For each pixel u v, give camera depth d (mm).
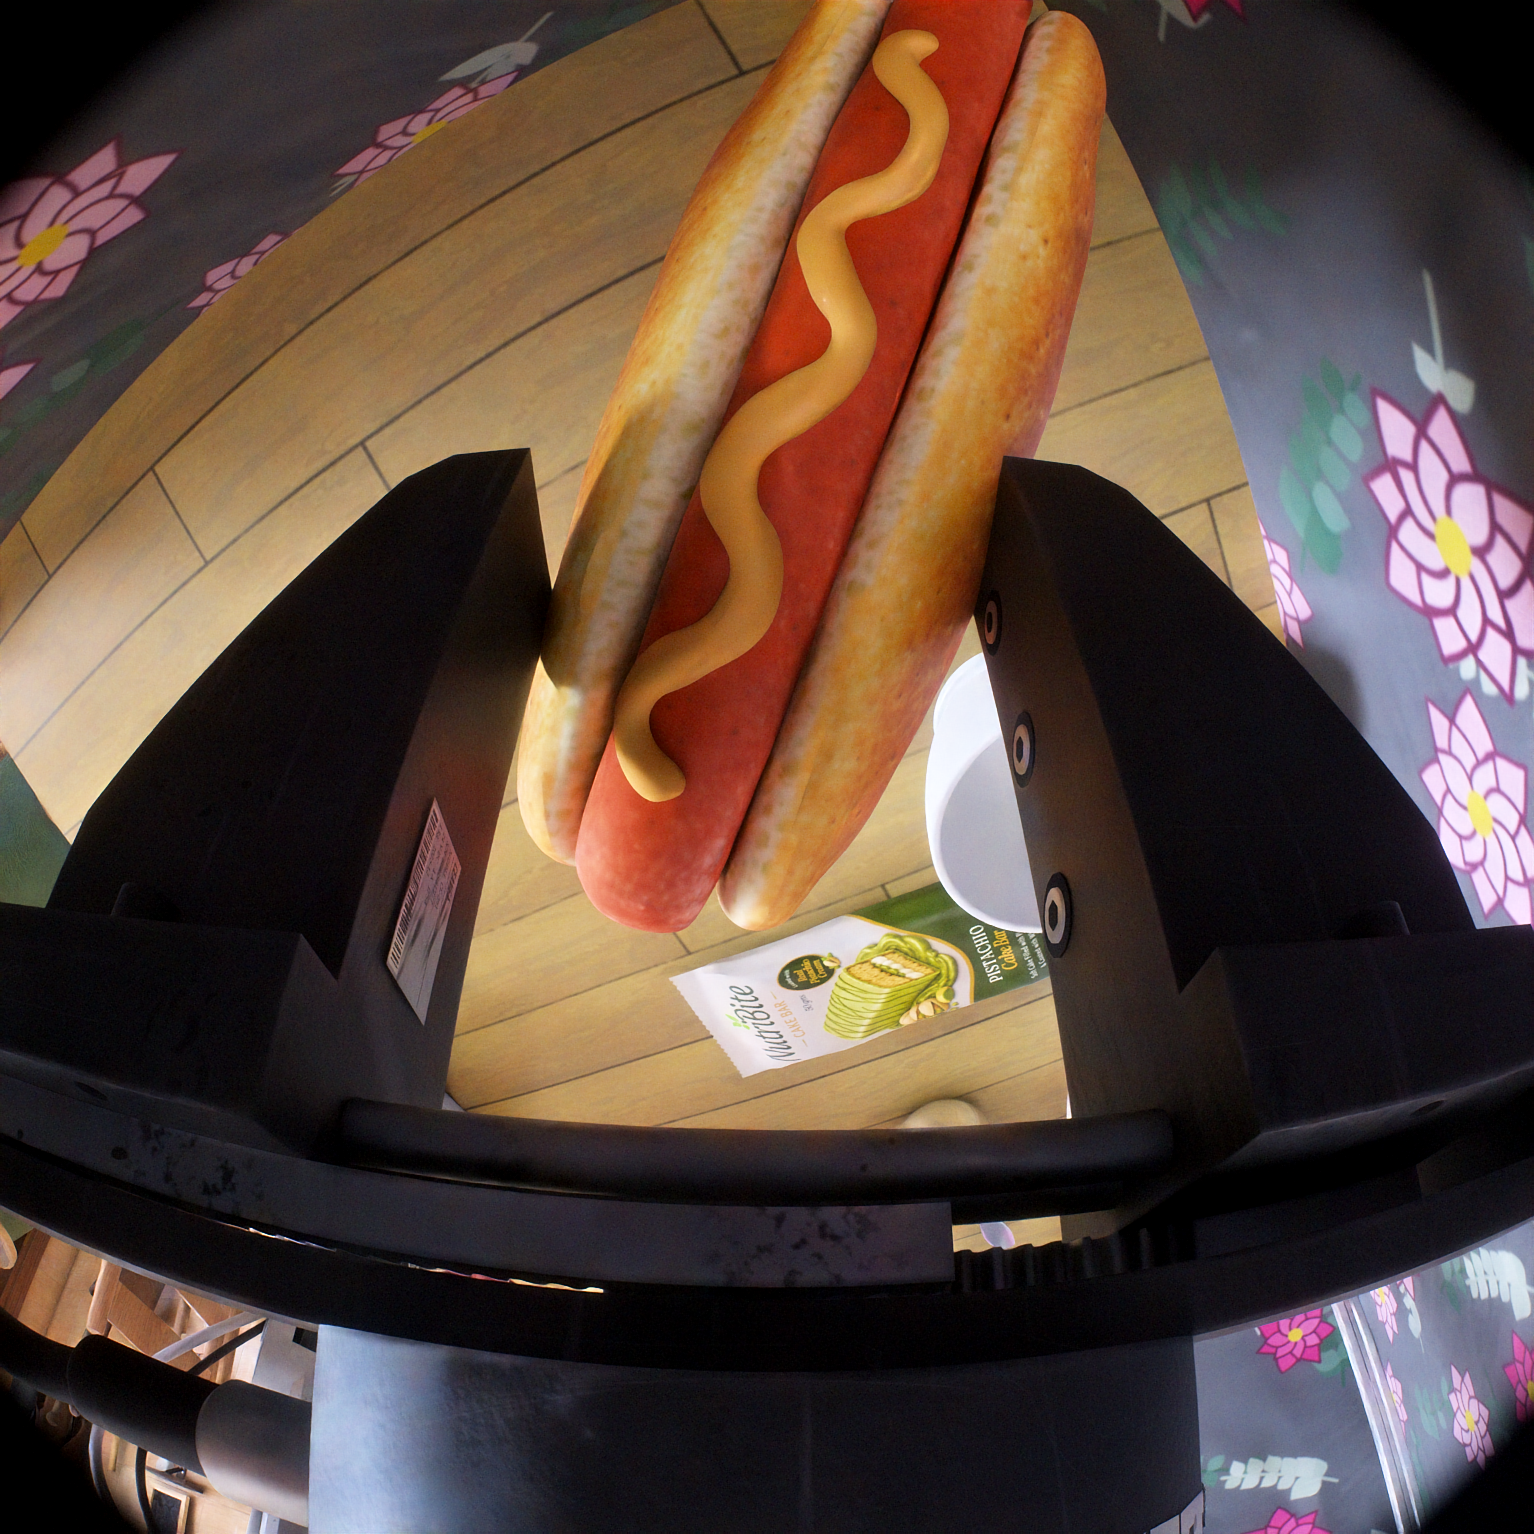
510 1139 54
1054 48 84
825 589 104
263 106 141
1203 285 249
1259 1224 61
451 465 99
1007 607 103
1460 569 178
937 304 100
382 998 63
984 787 355
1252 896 61
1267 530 306
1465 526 167
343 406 285
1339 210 148
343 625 79
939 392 95
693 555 100
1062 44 83
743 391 100
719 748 102
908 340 97
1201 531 314
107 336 206
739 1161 54
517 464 98
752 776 107
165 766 67
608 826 105
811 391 91
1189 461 300
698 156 245
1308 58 116
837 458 98
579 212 254
